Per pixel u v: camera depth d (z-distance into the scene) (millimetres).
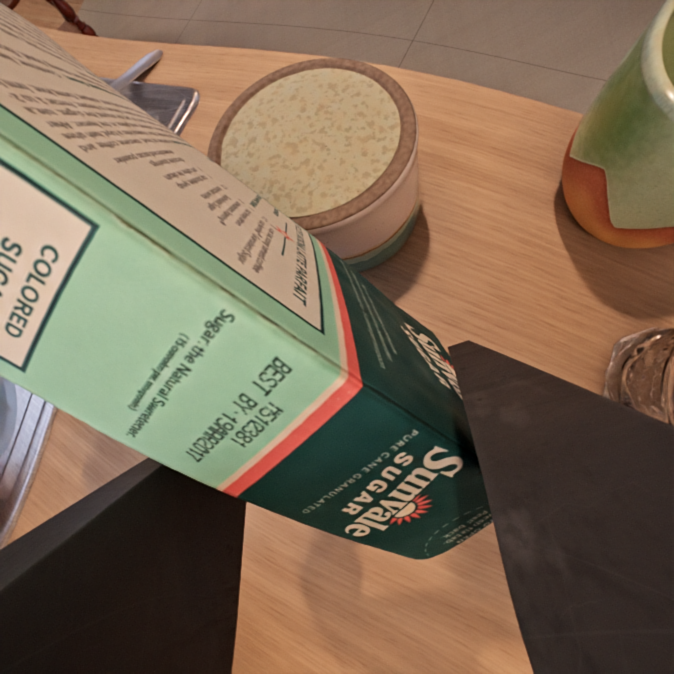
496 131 214
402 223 185
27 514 267
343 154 147
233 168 159
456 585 184
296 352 53
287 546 211
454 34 1197
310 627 200
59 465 264
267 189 153
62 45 345
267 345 51
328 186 146
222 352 51
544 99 1084
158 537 59
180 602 57
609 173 130
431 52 1209
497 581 179
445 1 1226
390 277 219
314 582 204
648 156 109
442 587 186
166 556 59
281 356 53
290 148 153
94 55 328
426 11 1240
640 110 103
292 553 210
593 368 184
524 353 195
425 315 211
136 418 55
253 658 205
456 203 215
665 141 101
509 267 203
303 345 53
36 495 267
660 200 119
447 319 208
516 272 201
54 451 267
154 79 298
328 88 154
